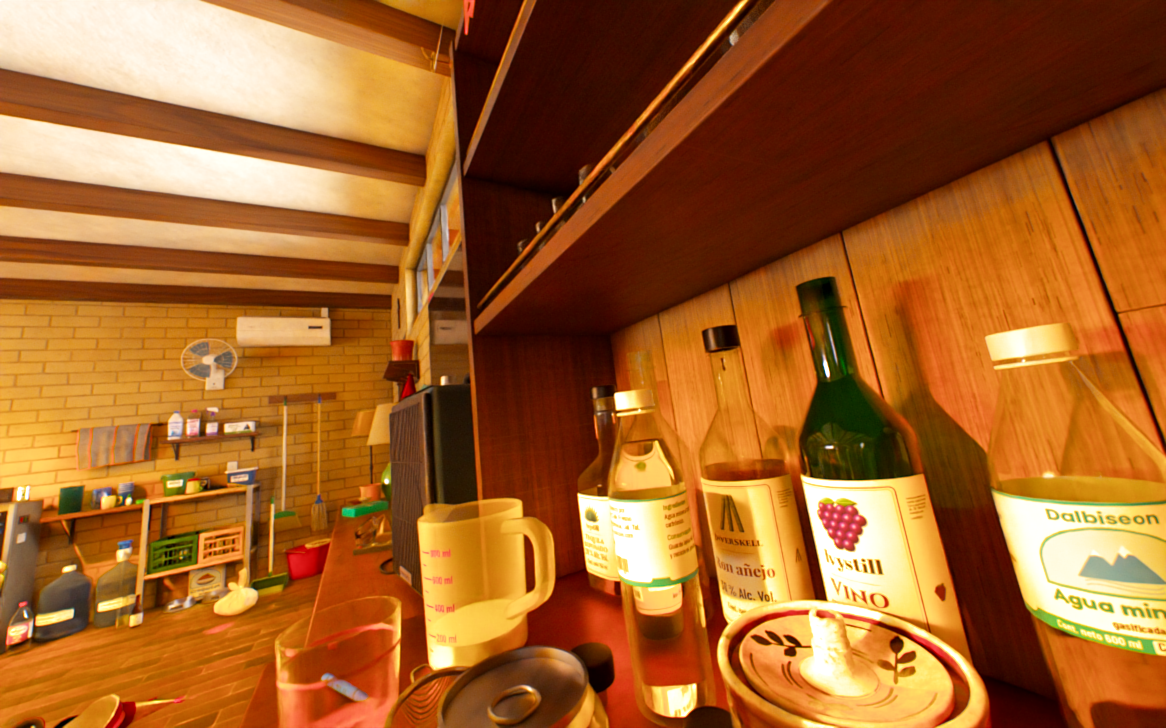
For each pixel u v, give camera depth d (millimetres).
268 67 1878
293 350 4461
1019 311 278
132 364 3821
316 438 4385
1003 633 286
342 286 4490
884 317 349
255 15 1503
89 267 3438
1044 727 248
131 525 3592
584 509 542
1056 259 263
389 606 711
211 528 3756
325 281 4303
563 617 463
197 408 3973
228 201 2787
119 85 1876
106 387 3706
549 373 647
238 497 3977
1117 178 242
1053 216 264
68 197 2405
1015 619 281
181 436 3808
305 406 4402
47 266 3341
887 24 166
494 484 568
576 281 424
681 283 475
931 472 321
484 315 556
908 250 333
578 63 469
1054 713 257
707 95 205
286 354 4422
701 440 533
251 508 3704
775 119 214
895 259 341
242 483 3843
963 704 175
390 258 3957
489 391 594
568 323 599
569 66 472
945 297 313
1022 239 276
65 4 1534
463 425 731
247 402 4170
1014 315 280
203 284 4021
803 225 353
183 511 3768
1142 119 234
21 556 3105
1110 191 244
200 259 3369
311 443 4357
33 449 3417
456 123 671
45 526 3358
